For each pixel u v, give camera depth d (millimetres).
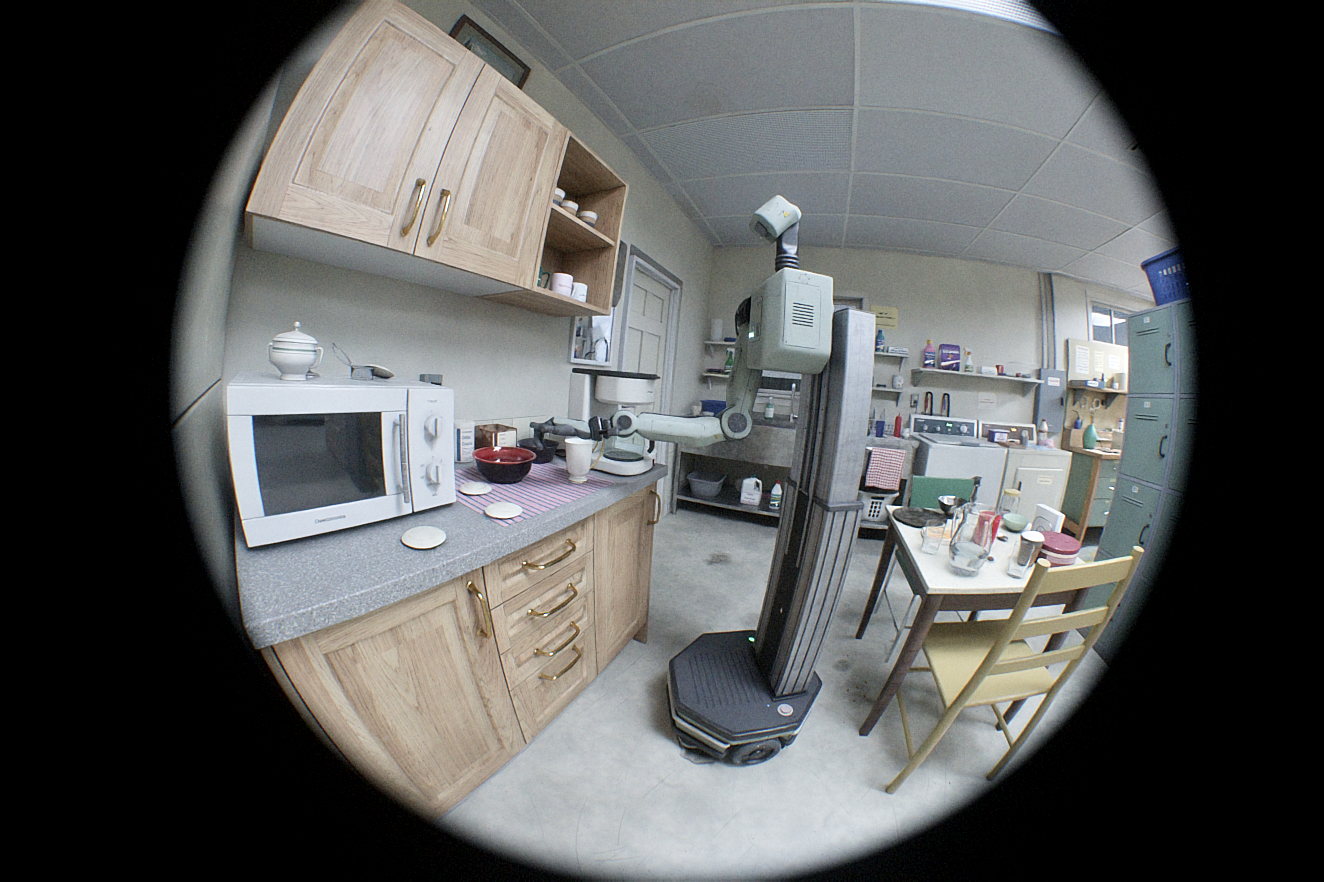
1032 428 2076
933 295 2657
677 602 1623
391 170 471
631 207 1965
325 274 557
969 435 2326
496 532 558
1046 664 328
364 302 686
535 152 850
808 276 755
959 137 1125
